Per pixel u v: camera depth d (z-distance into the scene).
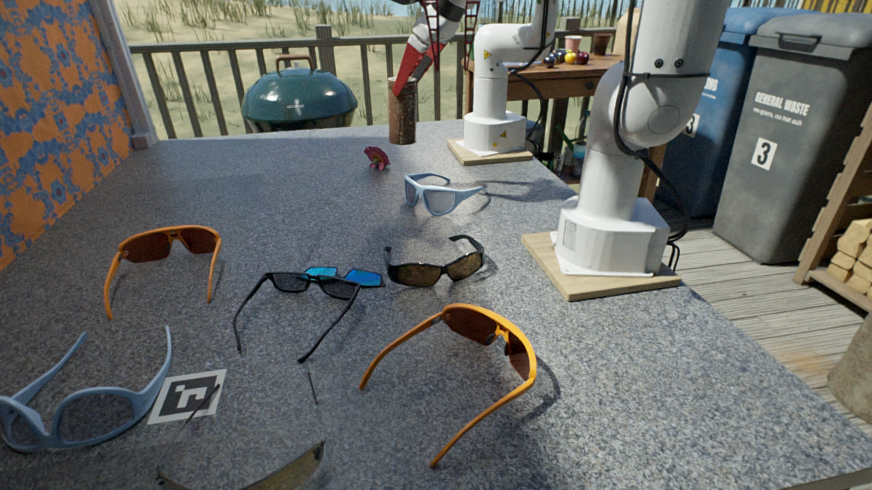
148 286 0.685
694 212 2.613
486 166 1.102
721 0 0.423
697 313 0.614
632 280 0.656
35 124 0.852
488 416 0.474
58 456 0.440
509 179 1.029
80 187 0.972
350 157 1.170
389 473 0.421
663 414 0.473
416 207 0.909
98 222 0.870
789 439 0.446
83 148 1.000
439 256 0.748
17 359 0.555
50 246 0.793
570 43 2.223
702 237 2.457
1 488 0.413
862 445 0.439
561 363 0.537
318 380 0.520
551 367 0.532
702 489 0.404
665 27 0.435
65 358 0.545
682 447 0.440
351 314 0.621
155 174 1.084
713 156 2.419
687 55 0.444
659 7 0.431
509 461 0.430
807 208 2.041
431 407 0.485
